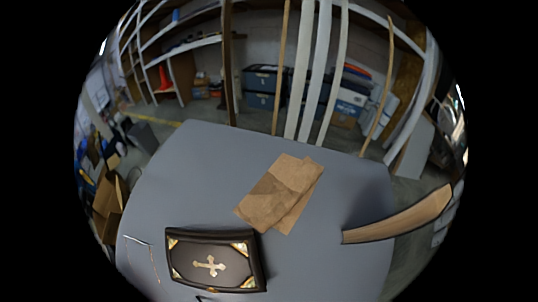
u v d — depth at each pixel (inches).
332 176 10.97
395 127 45.79
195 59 68.61
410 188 34.61
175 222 7.17
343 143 54.96
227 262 4.83
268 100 64.39
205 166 11.26
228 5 22.10
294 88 39.34
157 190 8.74
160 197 8.35
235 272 4.41
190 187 9.62
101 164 30.55
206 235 5.97
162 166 10.71
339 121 60.03
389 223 3.30
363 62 45.45
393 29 11.73
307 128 48.06
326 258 6.02
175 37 51.39
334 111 57.05
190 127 15.16
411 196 31.39
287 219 8.39
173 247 4.62
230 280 3.94
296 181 9.86
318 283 4.51
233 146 13.11
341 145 54.00
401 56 27.65
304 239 7.30
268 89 59.87
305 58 32.41
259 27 47.77
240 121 62.83
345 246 6.45
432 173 36.64
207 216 8.13
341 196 9.55
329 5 17.30
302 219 8.40
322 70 33.89
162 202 8.07
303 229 7.85
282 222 8.22
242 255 5.29
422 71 14.77
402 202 30.99
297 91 39.67
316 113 62.46
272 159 12.18
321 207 9.01
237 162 11.79
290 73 49.52
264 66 58.94
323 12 20.19
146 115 72.47
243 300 3.45
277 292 4.22
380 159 48.53
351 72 41.57
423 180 35.37
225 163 11.64
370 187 9.89
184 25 39.35
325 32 25.22
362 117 63.95
